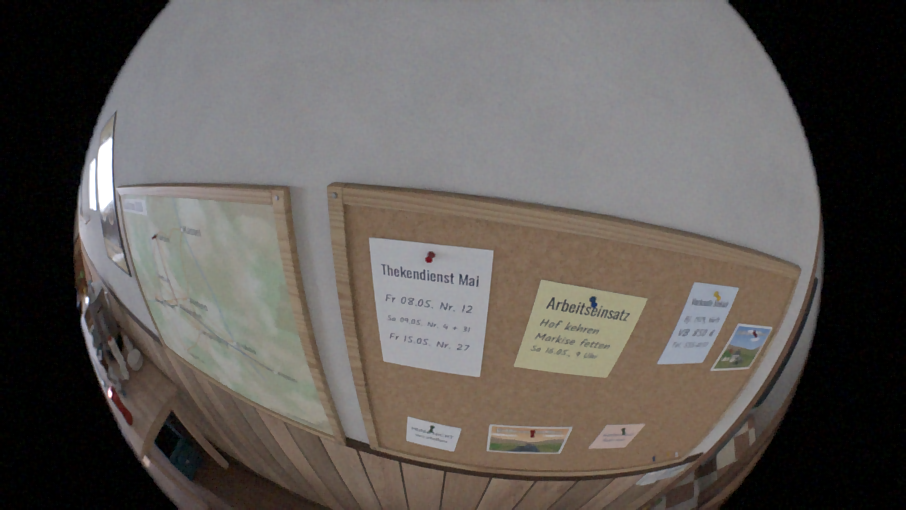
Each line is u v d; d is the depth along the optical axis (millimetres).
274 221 440
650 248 354
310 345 534
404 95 346
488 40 301
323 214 433
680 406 464
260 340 578
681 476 628
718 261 336
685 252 339
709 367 413
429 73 330
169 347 798
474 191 382
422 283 434
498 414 531
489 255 398
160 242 544
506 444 572
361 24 311
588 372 453
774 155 247
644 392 458
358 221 413
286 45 332
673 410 470
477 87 328
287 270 467
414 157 377
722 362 401
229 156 421
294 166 409
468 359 479
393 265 430
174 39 322
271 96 368
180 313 646
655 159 318
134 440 516
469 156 365
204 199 454
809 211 233
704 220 331
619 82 291
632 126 309
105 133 472
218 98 379
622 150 325
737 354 388
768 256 306
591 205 361
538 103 323
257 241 464
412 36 312
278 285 494
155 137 434
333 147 388
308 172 409
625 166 332
